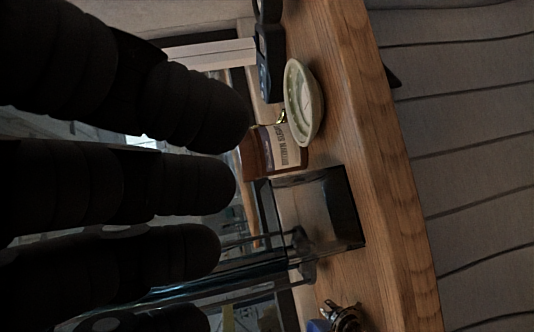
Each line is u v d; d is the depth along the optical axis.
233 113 0.067
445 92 0.629
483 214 0.600
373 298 0.288
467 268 0.578
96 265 0.080
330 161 0.332
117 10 0.475
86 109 0.051
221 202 0.092
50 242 0.076
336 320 0.303
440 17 0.660
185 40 0.591
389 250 0.245
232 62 0.526
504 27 0.685
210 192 0.089
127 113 0.056
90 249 0.081
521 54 0.680
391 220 0.248
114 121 0.055
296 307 0.543
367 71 0.265
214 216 7.488
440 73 0.634
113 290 0.084
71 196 0.063
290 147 0.396
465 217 0.593
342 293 0.375
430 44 0.653
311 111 0.293
